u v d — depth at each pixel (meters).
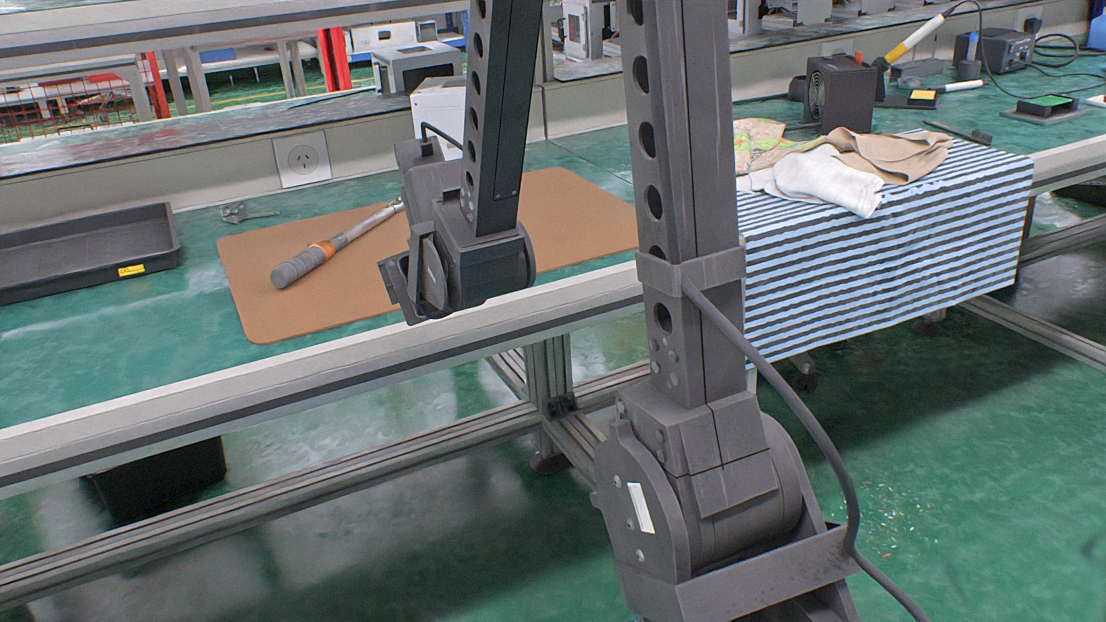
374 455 1.776
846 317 1.244
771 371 0.327
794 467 0.392
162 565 1.762
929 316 2.384
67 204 1.275
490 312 0.980
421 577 1.683
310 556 1.757
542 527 1.790
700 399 0.377
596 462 0.422
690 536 0.372
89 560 1.545
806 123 1.574
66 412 0.830
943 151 1.302
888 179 1.267
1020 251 2.463
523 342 1.014
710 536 0.375
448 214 0.618
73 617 1.648
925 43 1.919
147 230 1.274
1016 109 1.523
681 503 0.369
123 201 1.307
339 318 0.967
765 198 1.232
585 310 1.036
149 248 1.205
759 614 0.428
